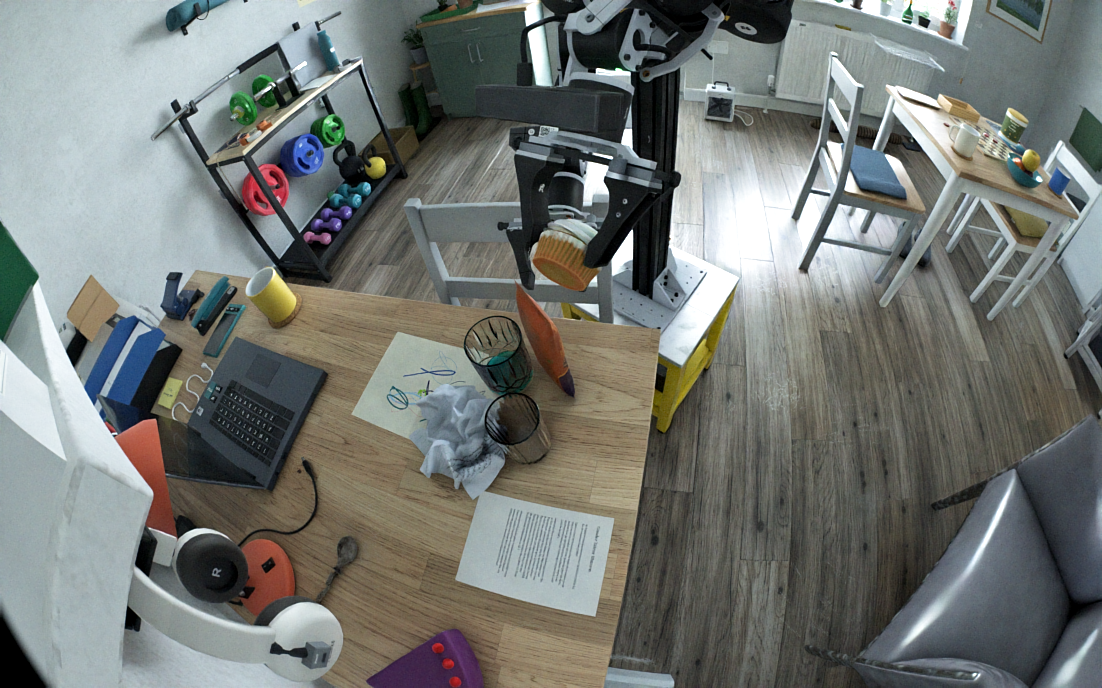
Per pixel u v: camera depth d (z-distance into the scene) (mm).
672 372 913
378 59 2376
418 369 604
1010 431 973
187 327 721
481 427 499
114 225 853
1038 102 1578
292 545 418
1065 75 1176
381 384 590
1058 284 1351
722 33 2286
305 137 1731
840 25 1926
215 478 373
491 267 1779
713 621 849
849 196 1274
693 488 1113
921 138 1109
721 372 1354
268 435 516
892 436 1102
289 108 1405
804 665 706
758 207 1897
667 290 982
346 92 2165
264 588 349
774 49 2270
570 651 343
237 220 1561
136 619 75
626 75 2831
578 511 454
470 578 404
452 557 421
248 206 1538
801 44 2078
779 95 2415
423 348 629
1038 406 986
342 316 691
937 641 386
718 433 1216
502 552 425
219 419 534
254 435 516
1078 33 839
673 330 926
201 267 1370
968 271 1508
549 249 345
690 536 1021
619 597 382
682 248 1752
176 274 731
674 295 969
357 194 2131
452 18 2159
